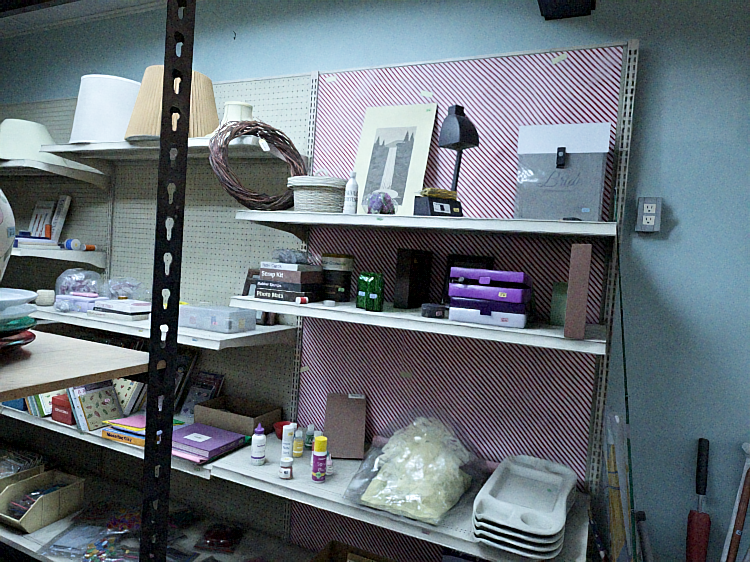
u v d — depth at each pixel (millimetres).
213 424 2178
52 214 2896
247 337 1931
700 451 1647
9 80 3175
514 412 1867
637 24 1739
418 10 2063
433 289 1989
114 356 548
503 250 1878
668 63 1703
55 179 2894
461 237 1941
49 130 2934
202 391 2375
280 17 2338
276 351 2299
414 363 2024
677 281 1699
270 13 2360
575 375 1778
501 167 1876
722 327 1648
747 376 1622
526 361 1848
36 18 2884
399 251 1813
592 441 1761
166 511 567
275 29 2350
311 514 2230
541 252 1822
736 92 1625
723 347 1648
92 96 2232
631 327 1757
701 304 1672
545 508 1486
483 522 1422
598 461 1787
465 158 1930
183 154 548
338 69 2149
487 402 1907
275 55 2351
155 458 547
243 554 2166
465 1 1984
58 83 2982
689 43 1677
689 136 1680
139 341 2605
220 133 1820
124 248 2691
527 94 1835
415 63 2008
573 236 1766
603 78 1733
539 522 1392
